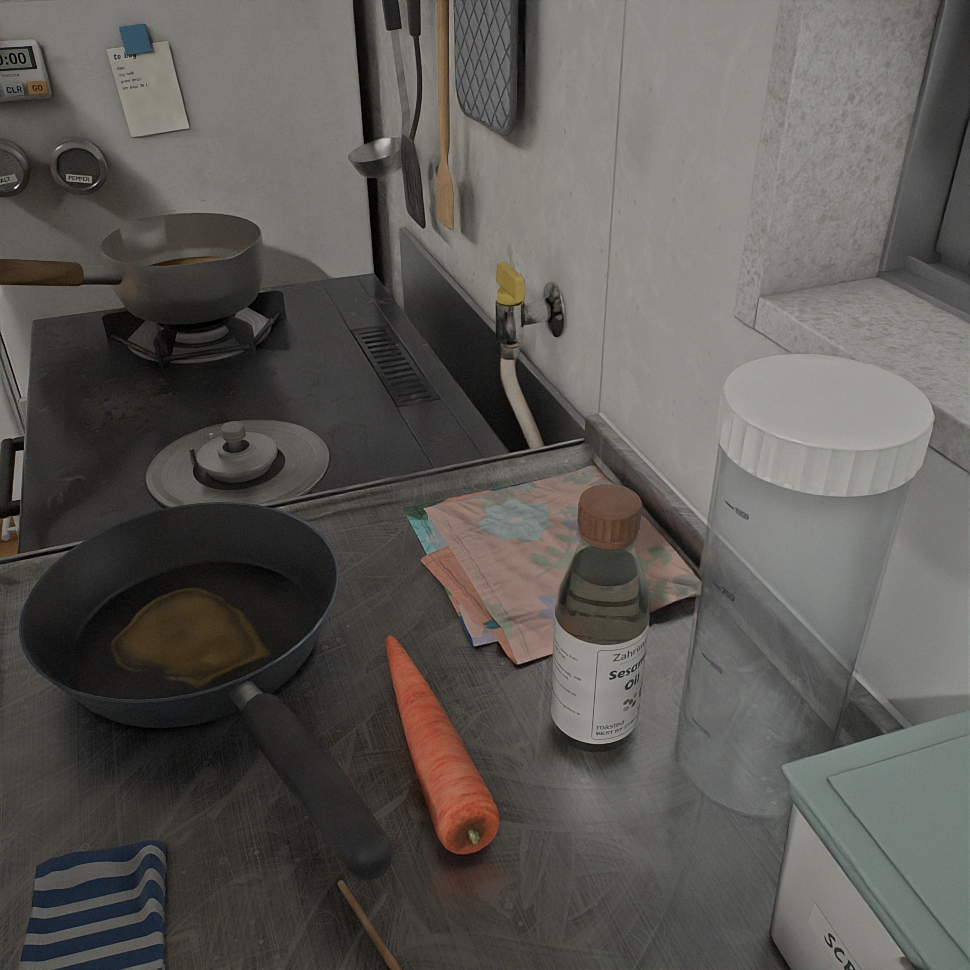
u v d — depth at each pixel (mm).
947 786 396
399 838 512
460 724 579
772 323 573
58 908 474
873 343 523
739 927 468
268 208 1347
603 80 717
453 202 1019
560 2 758
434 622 656
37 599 619
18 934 469
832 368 444
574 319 855
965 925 345
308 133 1314
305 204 1362
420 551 723
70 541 808
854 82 527
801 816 405
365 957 457
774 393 424
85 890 482
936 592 495
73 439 950
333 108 1308
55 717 587
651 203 687
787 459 397
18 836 516
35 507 851
